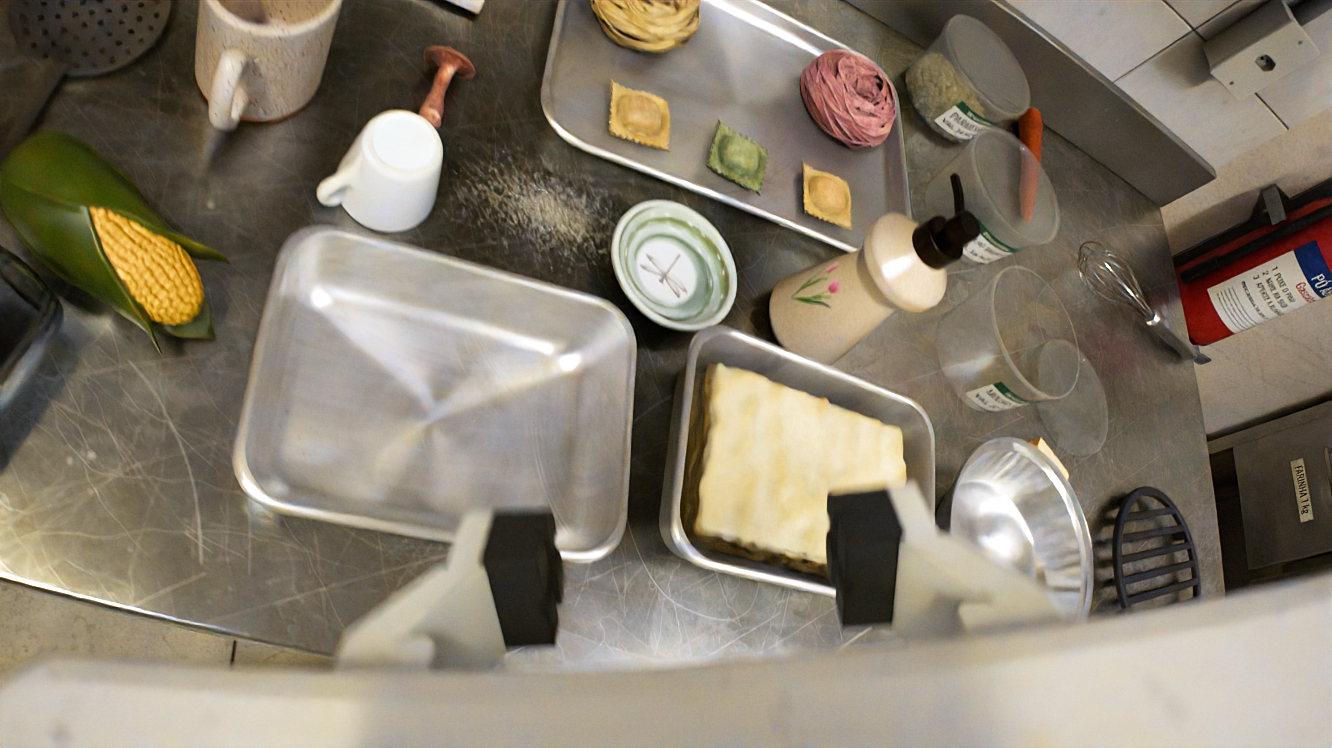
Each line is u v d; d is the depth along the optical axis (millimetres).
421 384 468
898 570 125
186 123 437
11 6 383
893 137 755
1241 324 1110
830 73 689
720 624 518
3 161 338
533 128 565
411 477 448
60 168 336
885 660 89
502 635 129
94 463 361
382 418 450
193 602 368
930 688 84
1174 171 1001
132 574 356
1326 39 766
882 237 520
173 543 372
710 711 84
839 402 596
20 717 81
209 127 444
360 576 418
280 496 400
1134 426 850
